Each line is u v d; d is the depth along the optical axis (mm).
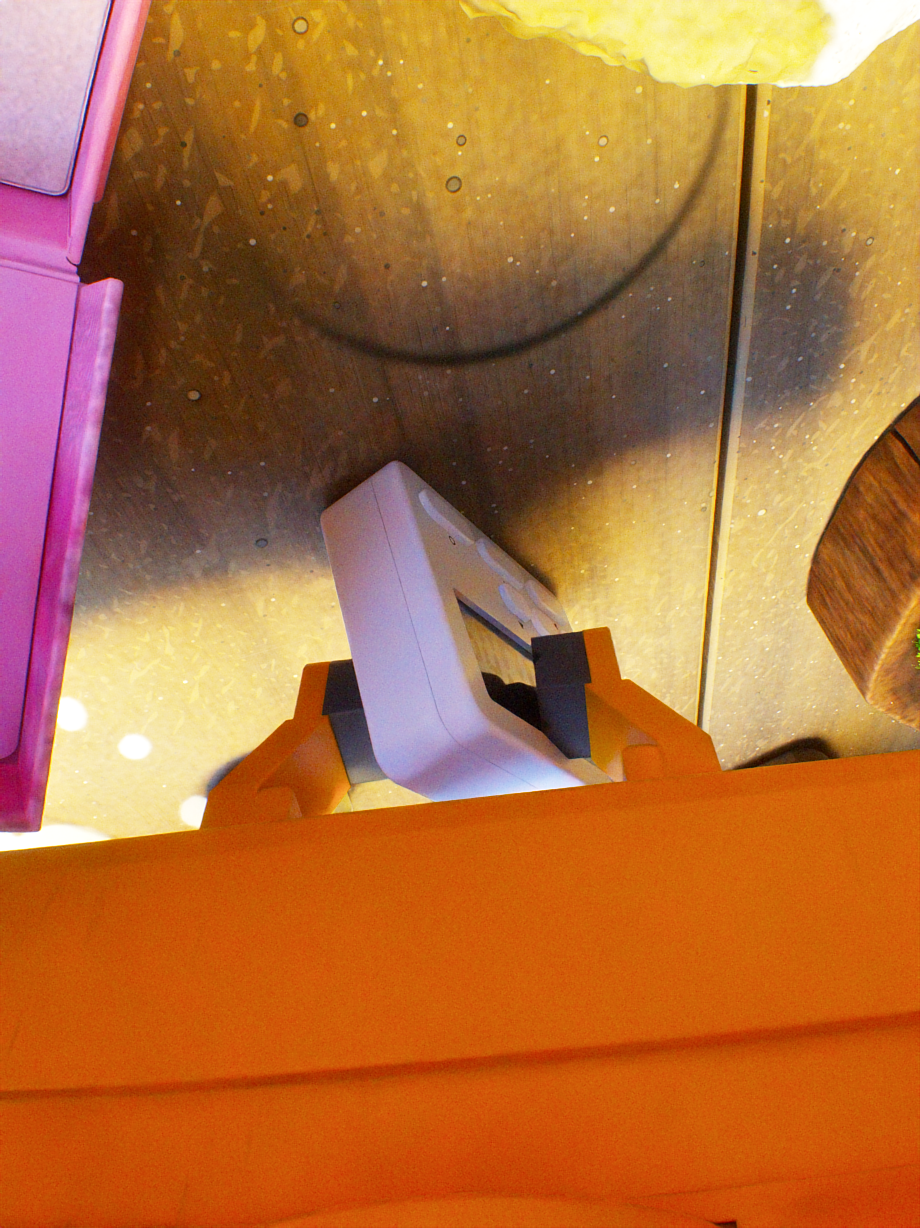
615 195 156
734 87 146
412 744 151
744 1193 87
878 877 112
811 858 115
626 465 205
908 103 155
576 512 212
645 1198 88
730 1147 93
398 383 173
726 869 116
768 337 187
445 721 149
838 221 170
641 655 265
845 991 102
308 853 127
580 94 141
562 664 165
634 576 236
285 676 231
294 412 172
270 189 141
